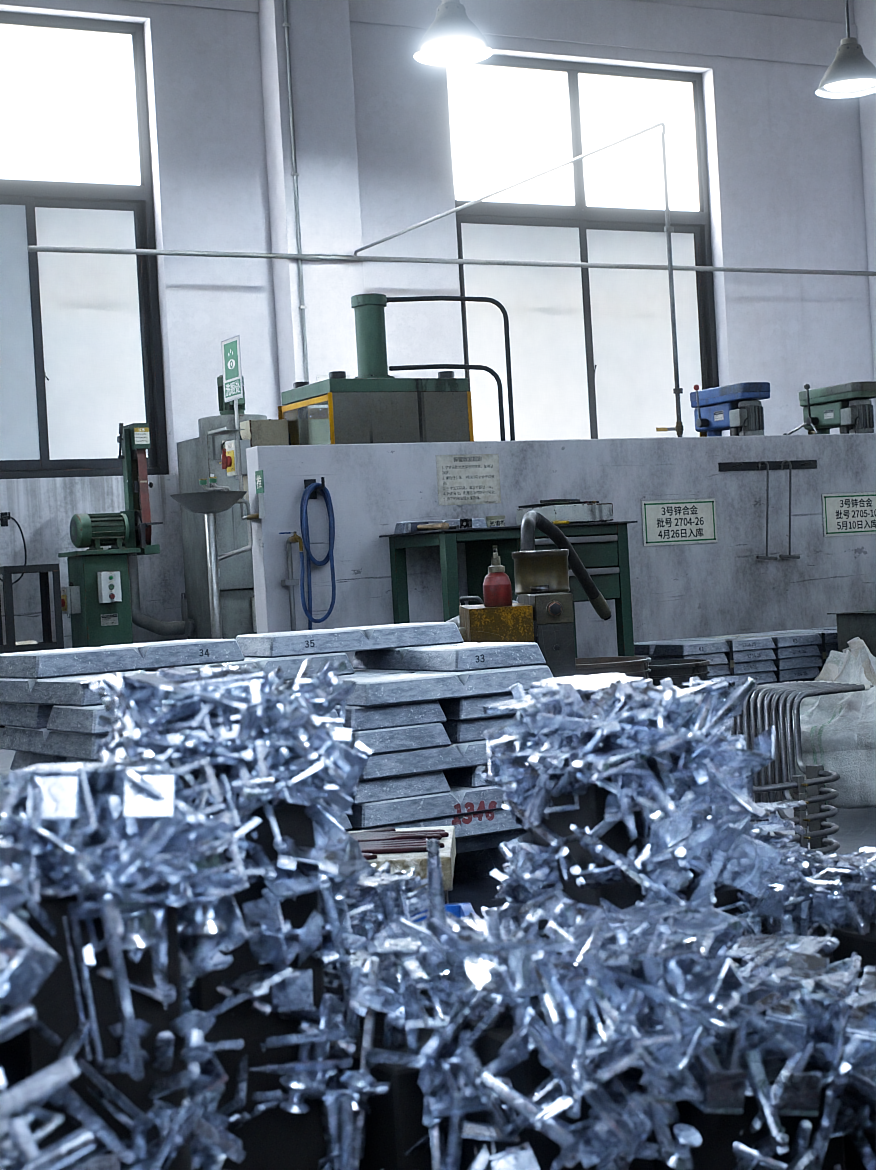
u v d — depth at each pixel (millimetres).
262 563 7508
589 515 7686
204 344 11348
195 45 11355
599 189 12867
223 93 11434
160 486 11203
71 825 1167
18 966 890
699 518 8473
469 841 3823
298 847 1388
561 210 12672
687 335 13204
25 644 9995
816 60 13525
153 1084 1156
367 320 8169
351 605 7673
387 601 7749
